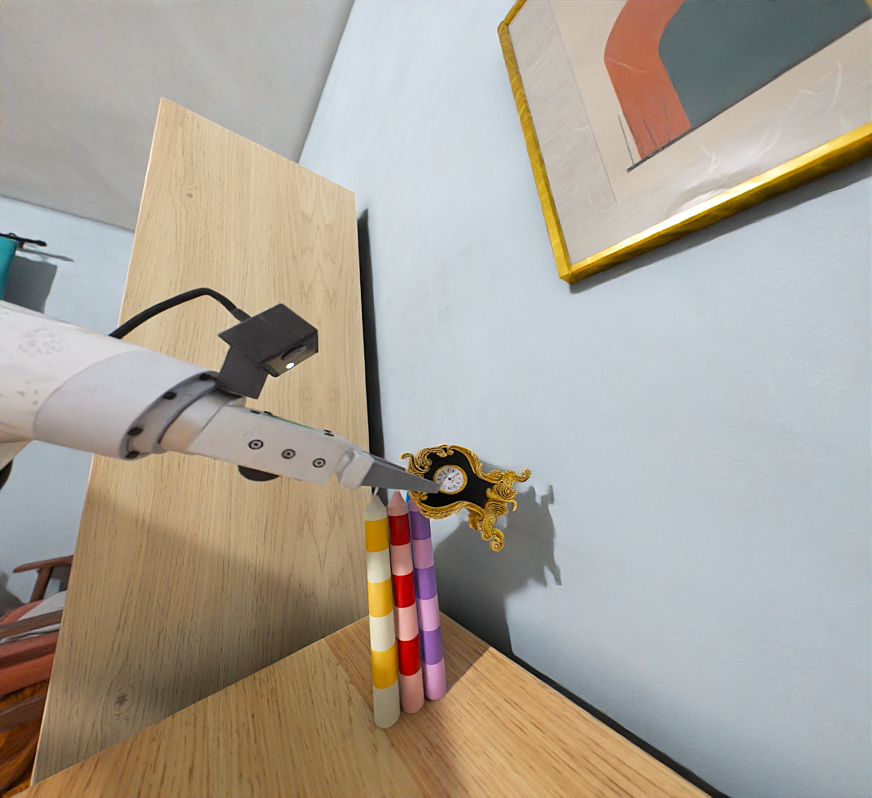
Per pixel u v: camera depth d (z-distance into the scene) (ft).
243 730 0.683
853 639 0.470
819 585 0.499
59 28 2.872
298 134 4.029
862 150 0.476
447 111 1.467
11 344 0.424
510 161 1.116
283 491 1.307
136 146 4.037
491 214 1.174
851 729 0.466
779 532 0.538
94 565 0.925
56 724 0.810
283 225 1.674
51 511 4.122
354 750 0.623
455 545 1.192
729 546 0.586
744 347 0.591
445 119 1.476
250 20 2.909
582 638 0.788
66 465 4.318
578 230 0.825
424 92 1.658
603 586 0.758
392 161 1.913
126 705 0.890
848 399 0.491
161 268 1.253
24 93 3.364
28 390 0.415
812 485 0.513
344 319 1.755
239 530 1.174
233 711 0.734
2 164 4.154
